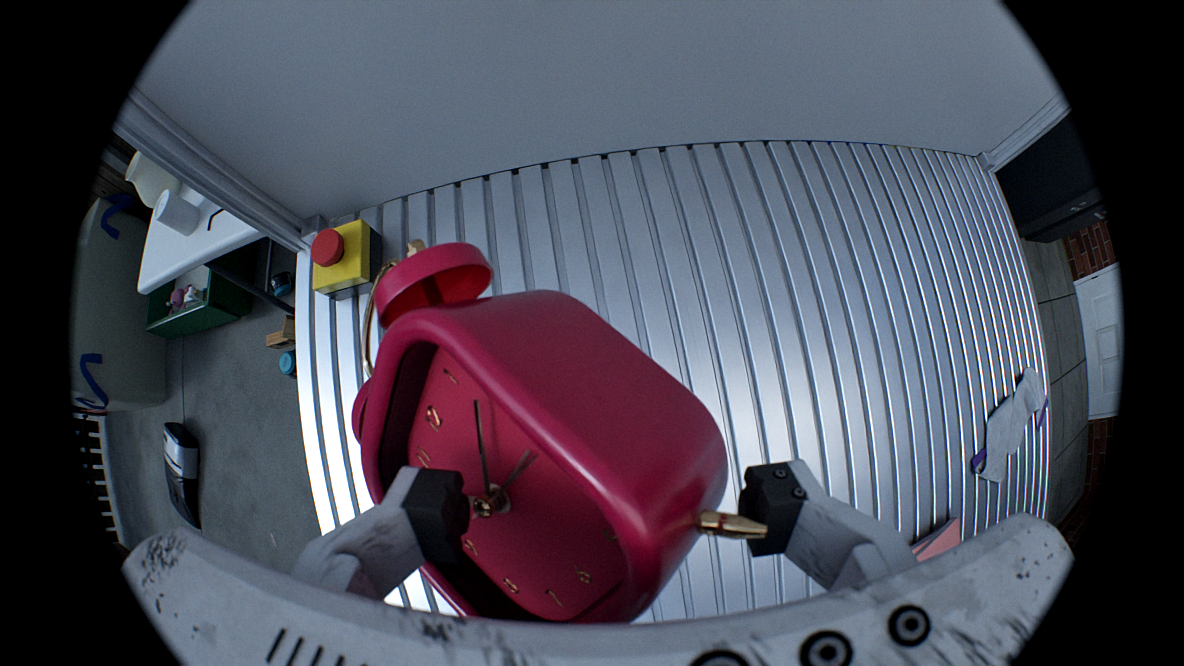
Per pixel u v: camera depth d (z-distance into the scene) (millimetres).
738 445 416
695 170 480
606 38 289
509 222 457
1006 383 419
